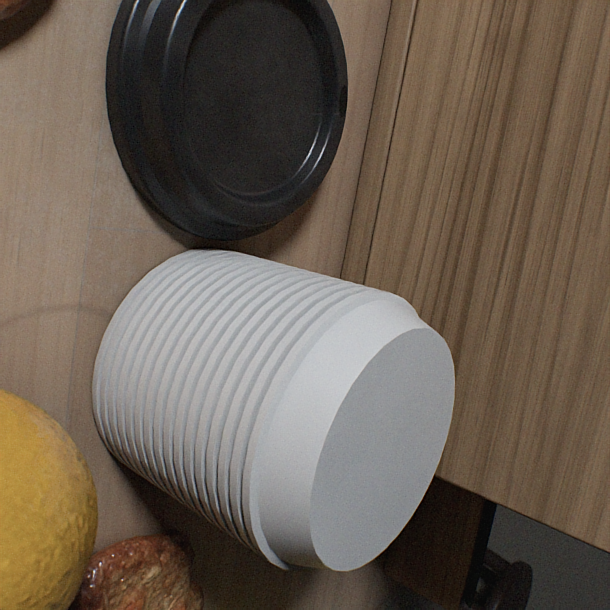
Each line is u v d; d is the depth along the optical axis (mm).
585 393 205
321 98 215
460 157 231
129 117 166
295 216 237
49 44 152
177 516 228
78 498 121
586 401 205
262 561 276
